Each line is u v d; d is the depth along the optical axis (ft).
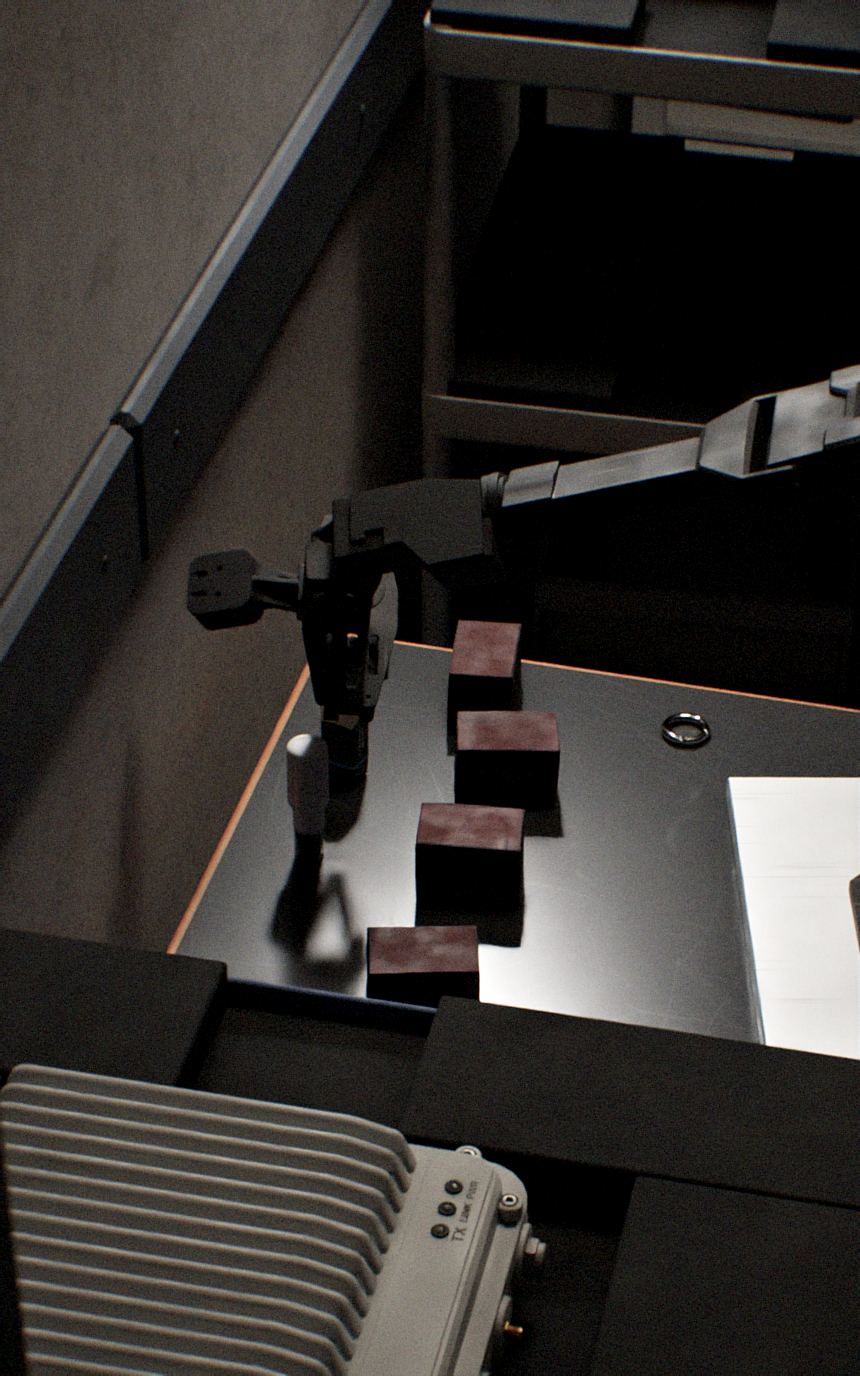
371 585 6.655
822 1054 4.925
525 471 6.550
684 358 9.102
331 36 7.963
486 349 8.916
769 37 8.011
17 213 5.746
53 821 6.554
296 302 8.016
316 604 6.725
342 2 8.027
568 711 7.820
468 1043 4.914
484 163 10.354
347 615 6.871
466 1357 4.292
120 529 6.471
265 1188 4.358
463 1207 4.447
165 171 6.660
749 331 9.245
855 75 7.990
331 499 8.782
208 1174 4.409
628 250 9.624
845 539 10.303
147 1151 4.410
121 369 6.555
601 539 10.256
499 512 6.472
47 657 6.099
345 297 8.575
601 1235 4.718
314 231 7.790
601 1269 4.662
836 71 7.991
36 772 6.382
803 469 6.222
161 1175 4.374
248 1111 4.495
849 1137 4.776
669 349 9.141
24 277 5.840
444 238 8.485
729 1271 4.543
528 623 9.916
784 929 7.077
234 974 6.977
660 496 6.405
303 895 7.206
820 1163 4.729
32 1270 4.230
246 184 7.344
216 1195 4.372
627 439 8.785
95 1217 4.324
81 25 5.952
